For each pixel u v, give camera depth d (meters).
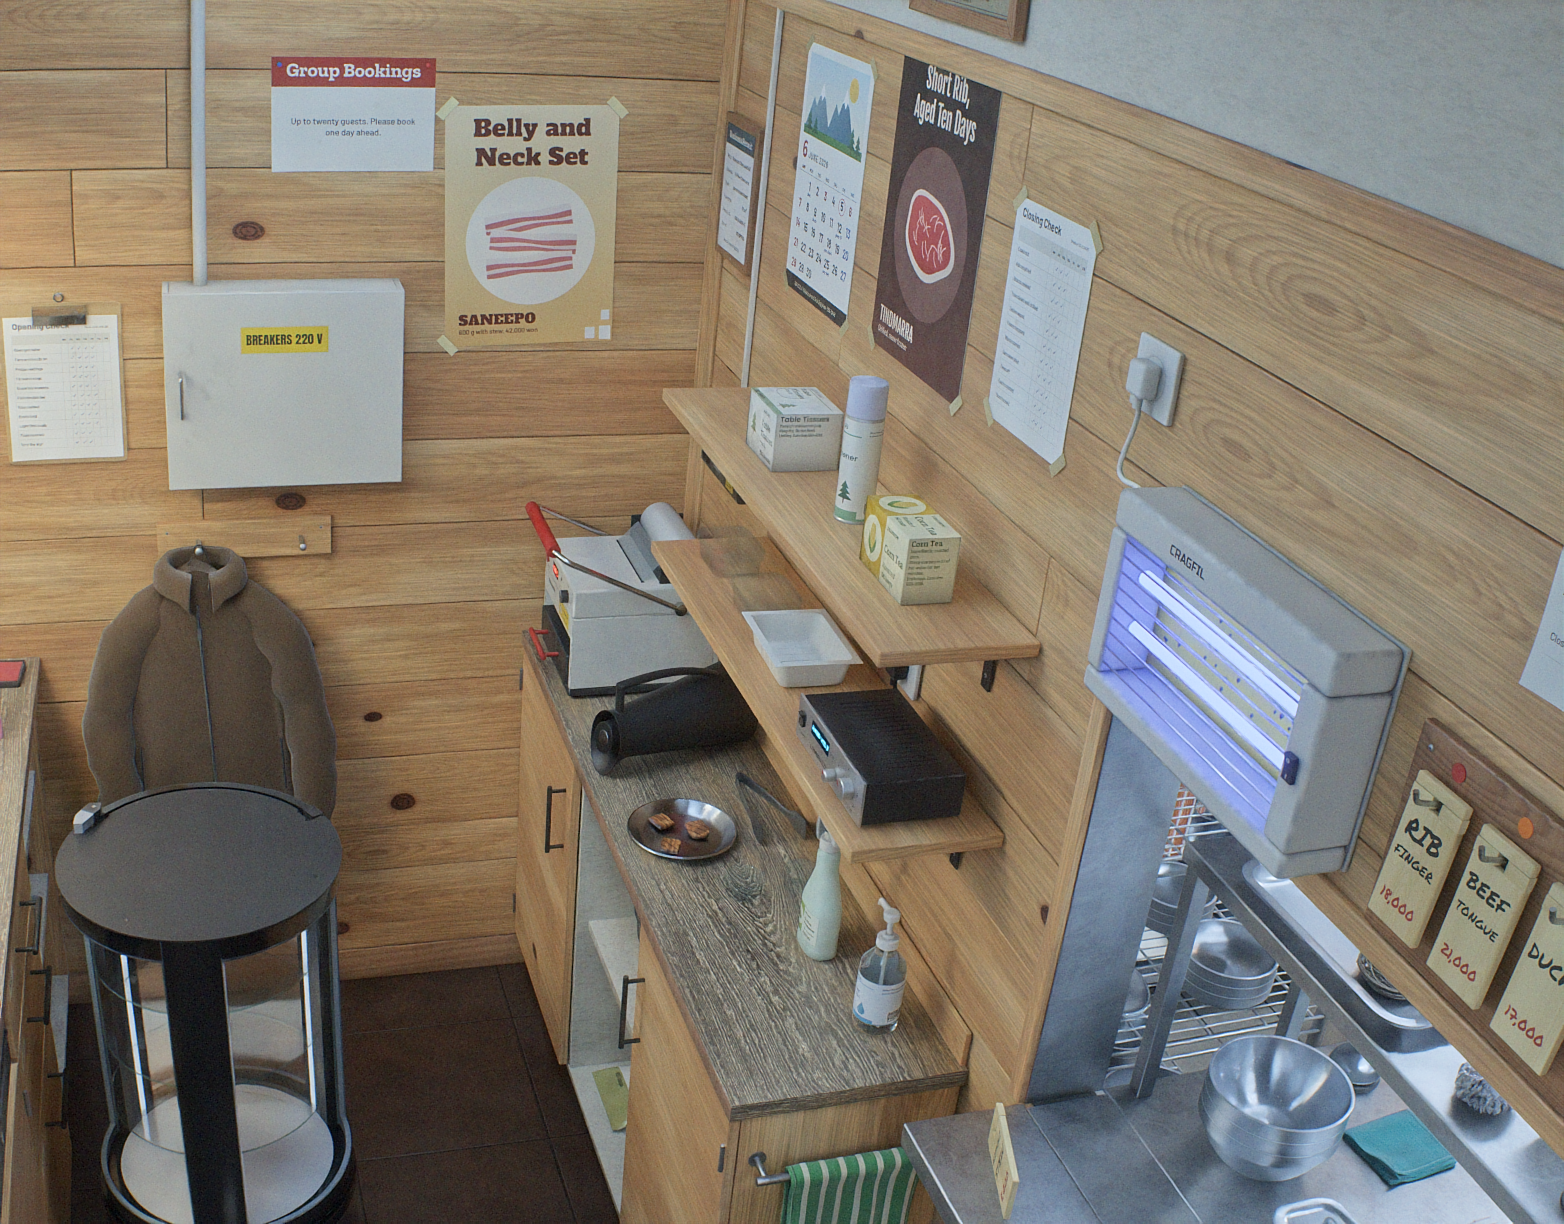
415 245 3.122
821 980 2.563
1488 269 1.322
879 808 2.228
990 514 2.256
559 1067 3.615
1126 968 2.179
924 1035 2.464
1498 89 1.309
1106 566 1.809
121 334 3.015
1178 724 1.747
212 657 3.216
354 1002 3.738
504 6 2.973
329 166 3.004
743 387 2.968
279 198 3.003
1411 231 1.409
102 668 3.158
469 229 3.138
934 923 2.501
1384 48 1.440
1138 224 1.857
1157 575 1.805
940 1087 2.399
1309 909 1.986
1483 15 1.315
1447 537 1.412
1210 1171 2.136
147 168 2.914
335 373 3.087
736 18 3.105
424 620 3.472
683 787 3.038
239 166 2.954
